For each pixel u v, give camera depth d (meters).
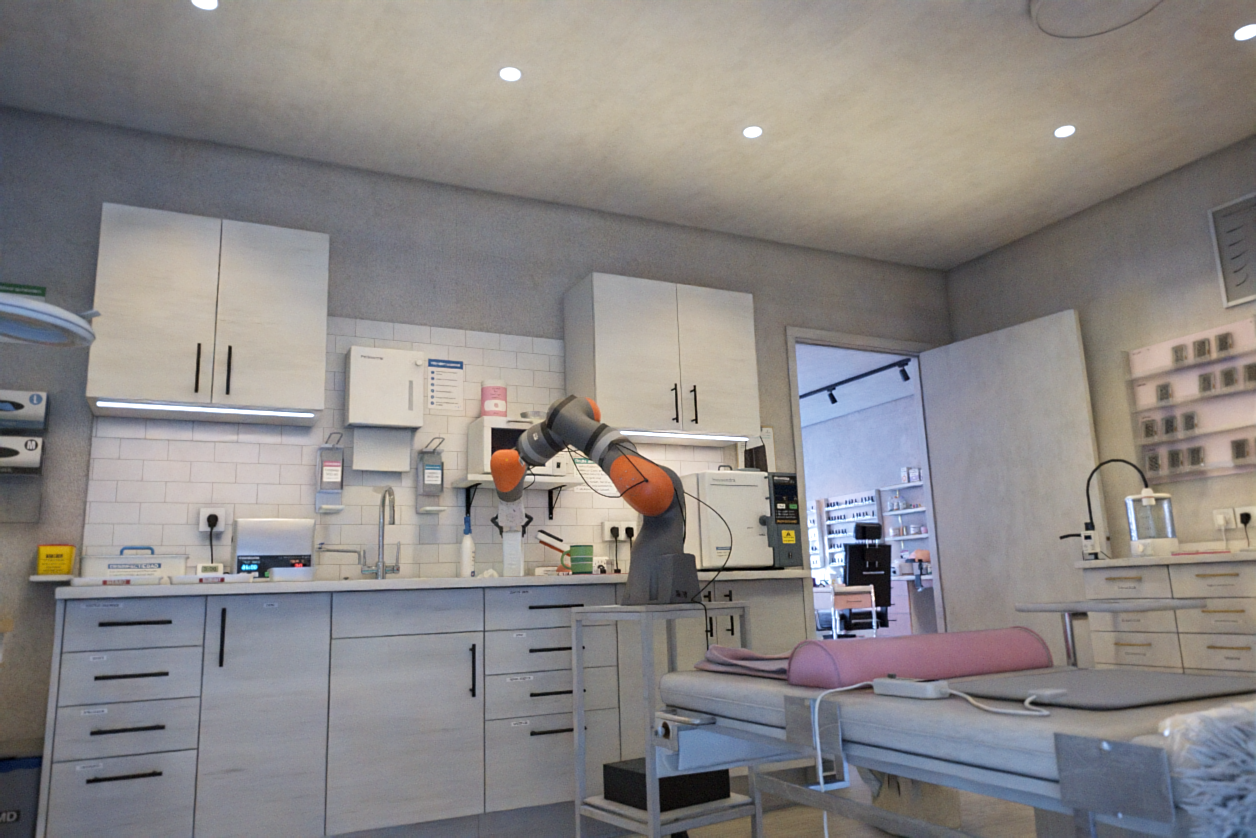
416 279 3.703
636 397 3.685
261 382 3.038
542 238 4.006
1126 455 4.085
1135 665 3.493
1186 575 3.328
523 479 3.295
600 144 3.550
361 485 3.437
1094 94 3.311
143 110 3.195
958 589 4.591
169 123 3.287
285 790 2.615
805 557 4.303
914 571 8.281
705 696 1.775
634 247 4.218
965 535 4.583
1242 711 0.942
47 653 2.898
